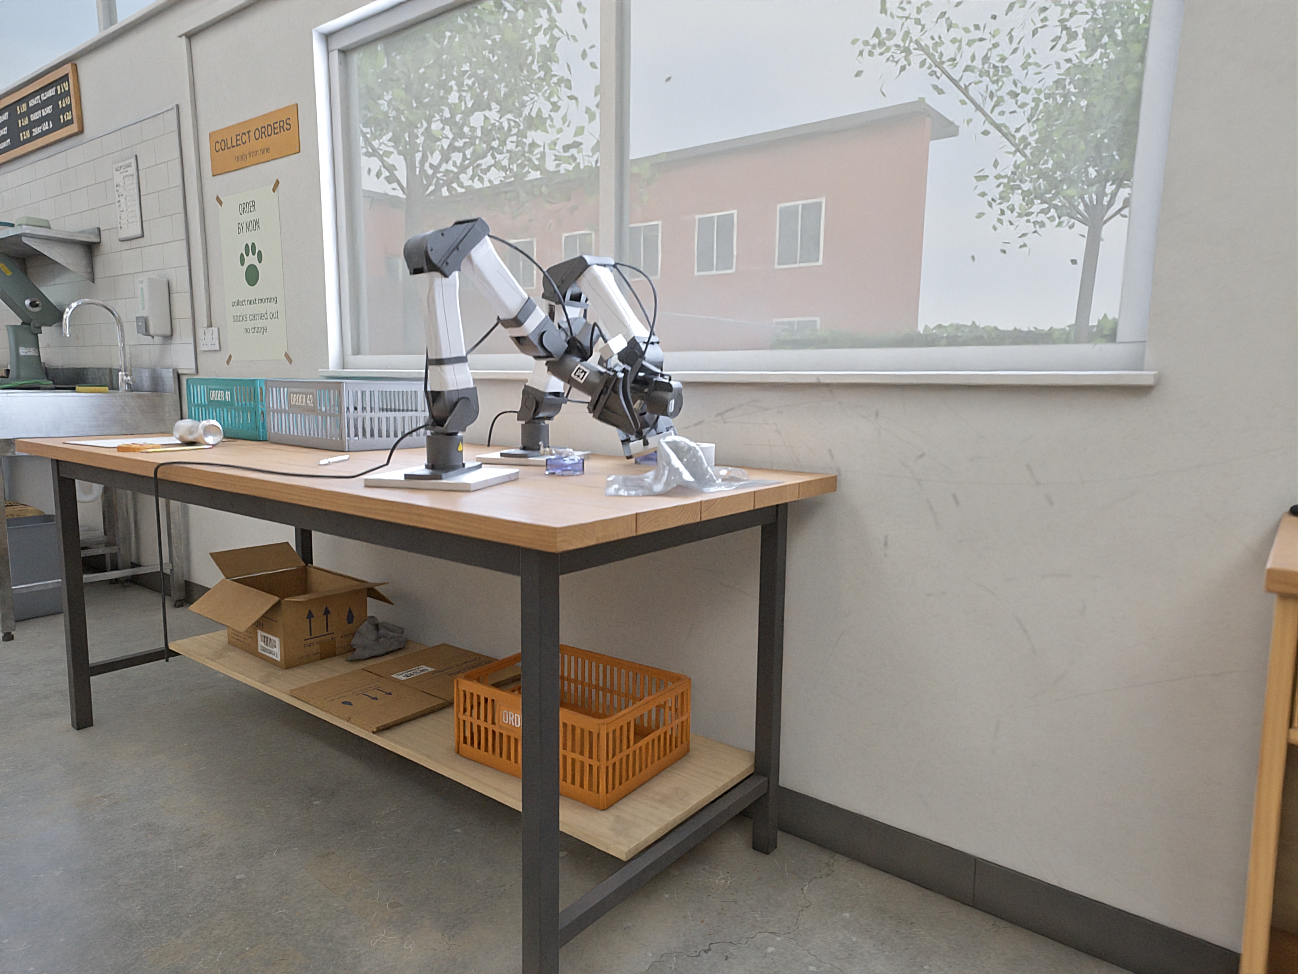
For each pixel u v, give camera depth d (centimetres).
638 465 178.7
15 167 430.2
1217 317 127.4
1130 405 135.3
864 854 171.7
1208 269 127.5
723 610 188.5
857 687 169.8
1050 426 142.8
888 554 162.8
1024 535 147.1
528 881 121.0
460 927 151.1
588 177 823.5
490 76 868.0
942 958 145.1
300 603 228.3
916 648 161.2
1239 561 128.7
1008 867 154.8
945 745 159.7
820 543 171.7
